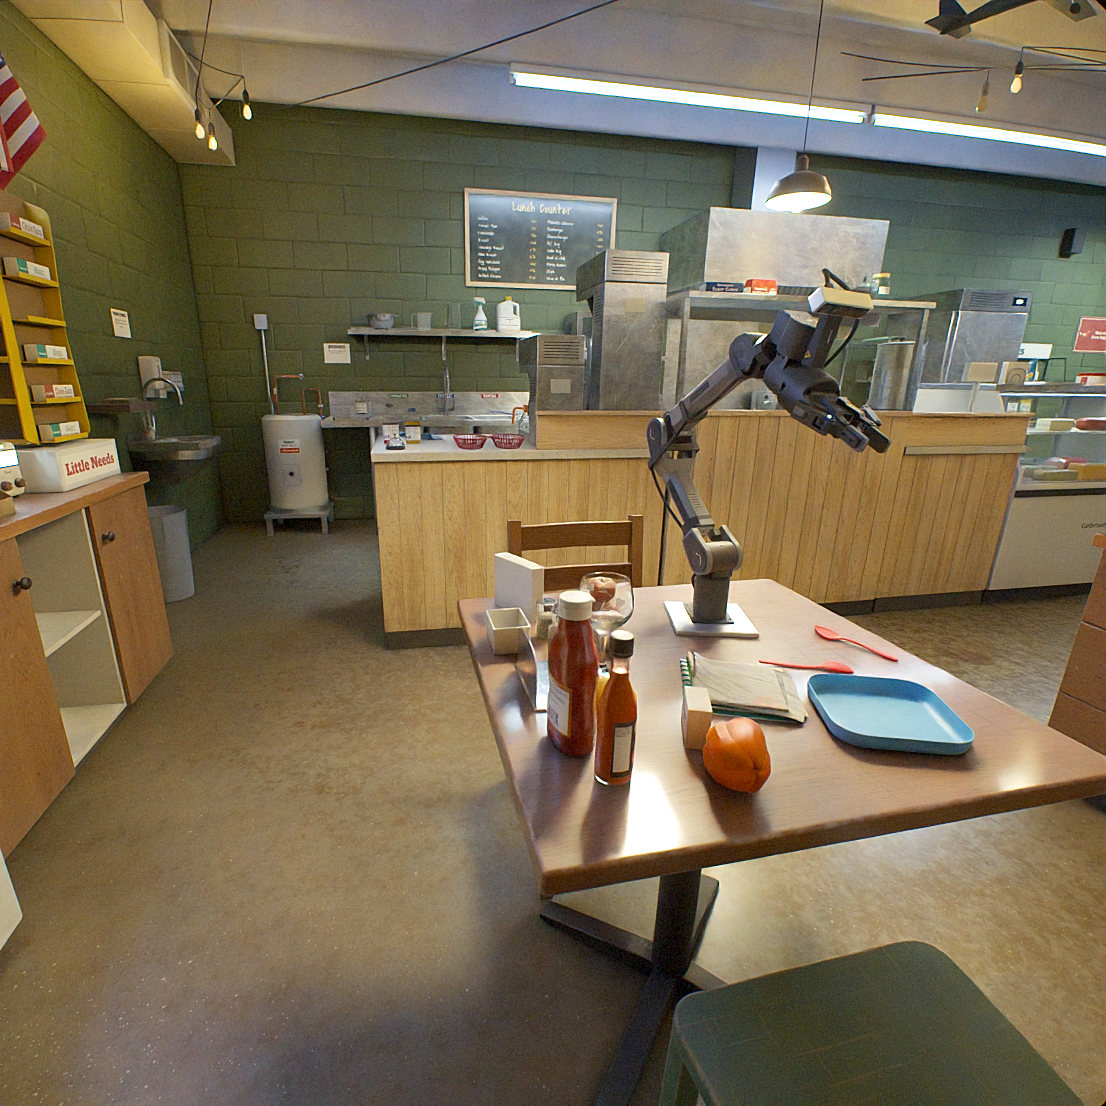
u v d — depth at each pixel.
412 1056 1.073
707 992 0.748
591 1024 1.131
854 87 3.736
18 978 1.195
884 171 5.214
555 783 0.692
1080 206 5.683
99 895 1.397
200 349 4.557
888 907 1.392
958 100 3.887
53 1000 1.154
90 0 2.351
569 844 0.600
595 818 0.636
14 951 1.252
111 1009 1.142
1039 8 3.005
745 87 3.638
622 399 2.704
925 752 0.743
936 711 0.836
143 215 3.602
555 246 4.855
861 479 2.917
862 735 0.748
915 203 5.354
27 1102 0.975
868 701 0.871
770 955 1.273
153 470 3.348
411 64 3.904
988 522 3.180
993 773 0.713
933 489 3.044
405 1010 1.152
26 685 1.494
